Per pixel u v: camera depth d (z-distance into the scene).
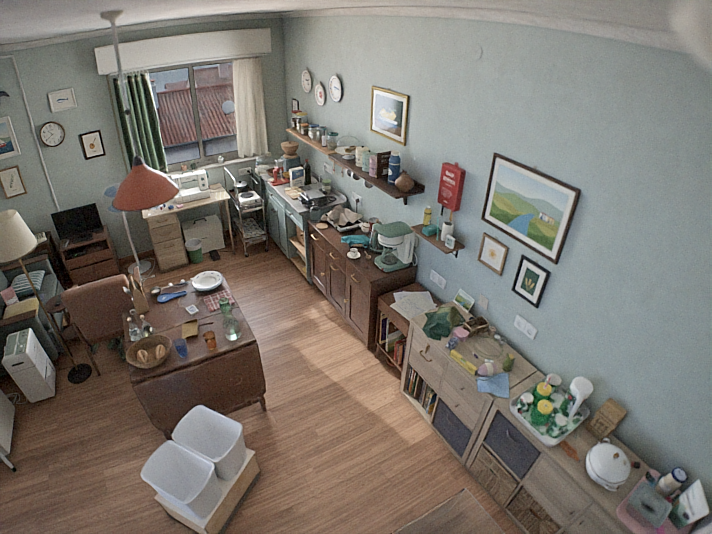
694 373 1.353
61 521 1.921
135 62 3.267
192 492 2.195
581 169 1.646
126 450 2.424
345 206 3.793
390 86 2.699
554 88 1.632
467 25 1.937
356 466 2.456
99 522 1.963
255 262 4.435
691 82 1.104
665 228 1.362
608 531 1.447
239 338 2.388
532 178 1.899
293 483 2.340
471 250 2.471
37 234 3.557
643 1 0.640
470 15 1.872
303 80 3.863
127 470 2.297
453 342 2.339
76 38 2.964
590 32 1.366
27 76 2.896
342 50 3.094
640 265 1.505
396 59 2.548
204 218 4.475
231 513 2.111
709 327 1.266
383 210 3.267
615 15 0.996
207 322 2.440
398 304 2.834
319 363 3.214
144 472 1.790
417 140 2.626
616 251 1.597
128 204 1.712
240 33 3.637
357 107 3.159
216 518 1.947
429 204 2.716
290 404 2.863
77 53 3.048
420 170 2.694
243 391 2.527
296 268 4.352
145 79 3.376
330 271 3.479
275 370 3.136
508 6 1.448
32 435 2.394
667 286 1.408
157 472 1.910
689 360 1.367
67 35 2.875
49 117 3.190
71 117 3.313
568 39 1.478
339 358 3.266
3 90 2.835
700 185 1.187
